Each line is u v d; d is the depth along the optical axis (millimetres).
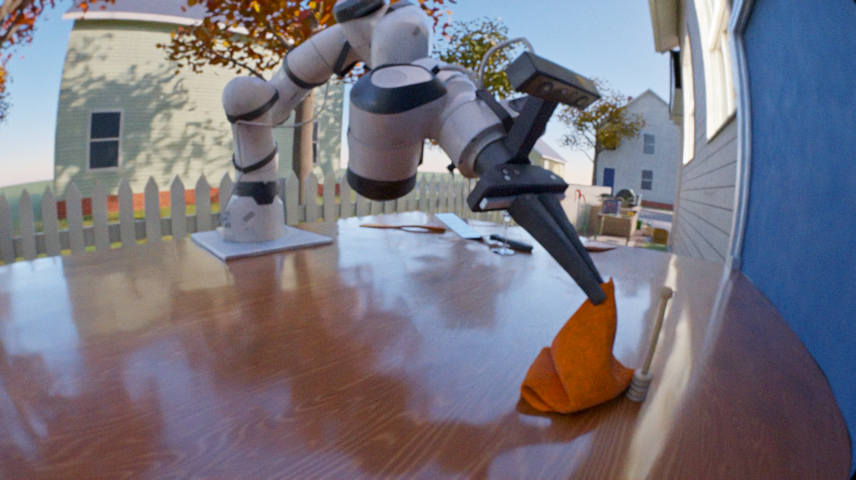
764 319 376
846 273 173
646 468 167
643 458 178
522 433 224
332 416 237
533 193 346
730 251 748
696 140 2517
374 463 193
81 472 106
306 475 175
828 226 237
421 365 322
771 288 464
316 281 547
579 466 184
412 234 999
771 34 375
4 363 143
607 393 239
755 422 170
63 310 296
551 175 365
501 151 346
